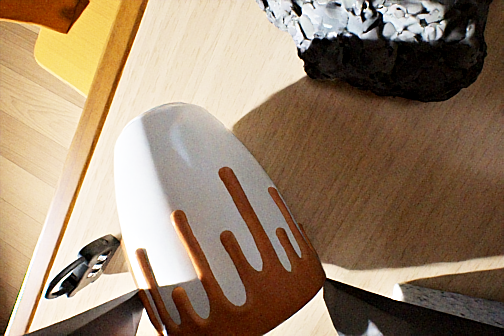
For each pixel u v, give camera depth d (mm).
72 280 208
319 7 128
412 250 173
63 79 564
